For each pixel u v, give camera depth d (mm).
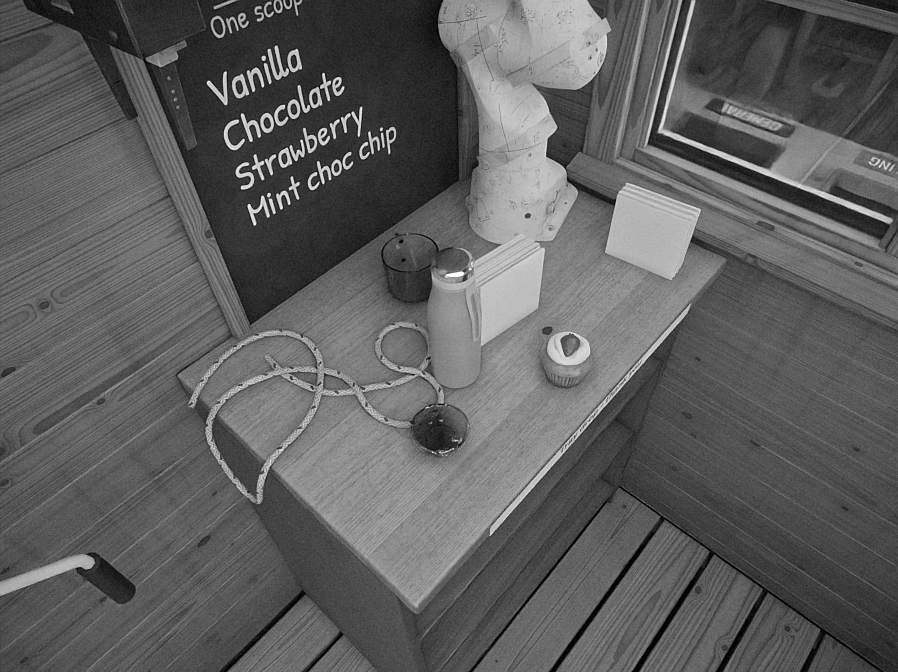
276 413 885
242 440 863
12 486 829
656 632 1569
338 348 960
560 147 1241
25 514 867
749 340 1199
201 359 953
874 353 1038
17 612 947
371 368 933
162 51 416
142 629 1209
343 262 1084
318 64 842
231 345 969
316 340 971
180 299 880
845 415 1149
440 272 747
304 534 986
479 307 807
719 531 1627
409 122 1036
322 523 812
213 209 834
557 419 866
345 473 821
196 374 935
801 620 1577
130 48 403
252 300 972
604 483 1726
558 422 863
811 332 1096
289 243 970
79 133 670
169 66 444
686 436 1495
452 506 787
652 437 1589
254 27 747
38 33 597
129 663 1234
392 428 864
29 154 644
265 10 747
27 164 648
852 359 1073
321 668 1537
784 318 1117
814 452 1251
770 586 1615
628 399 1234
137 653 1237
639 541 1720
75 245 730
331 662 1545
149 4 393
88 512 952
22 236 679
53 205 687
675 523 1750
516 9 818
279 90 817
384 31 899
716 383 1325
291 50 801
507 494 796
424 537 762
